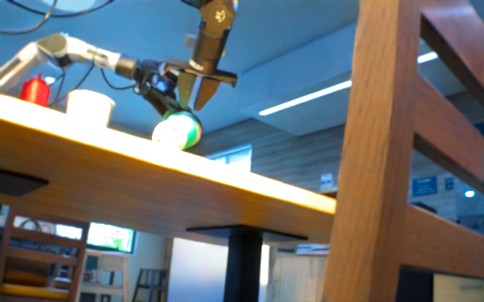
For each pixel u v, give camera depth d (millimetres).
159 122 6163
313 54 3772
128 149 556
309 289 3380
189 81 868
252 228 1049
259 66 4335
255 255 1153
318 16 3486
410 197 3693
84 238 2111
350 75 3483
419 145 311
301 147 4878
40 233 1947
